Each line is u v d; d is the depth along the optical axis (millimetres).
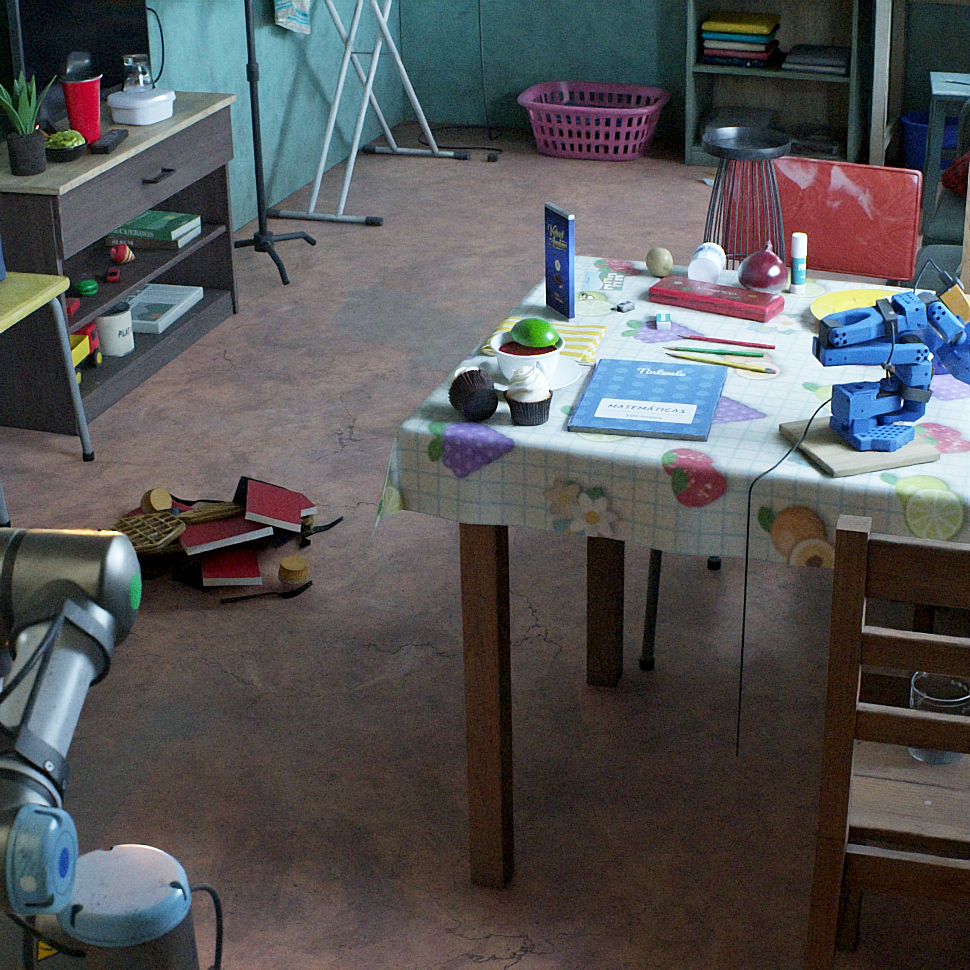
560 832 2946
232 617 3601
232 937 2723
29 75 4334
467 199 6071
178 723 3259
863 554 1943
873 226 3272
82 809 3025
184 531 3765
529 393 2469
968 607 1945
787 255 3352
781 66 6226
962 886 2140
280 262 5346
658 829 2945
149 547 3684
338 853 2909
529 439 2452
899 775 2273
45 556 1178
